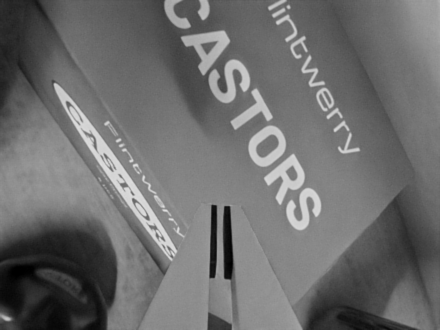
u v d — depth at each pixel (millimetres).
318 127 207
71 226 244
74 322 201
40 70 200
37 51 185
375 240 363
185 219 170
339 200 211
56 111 225
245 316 84
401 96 327
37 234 235
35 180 236
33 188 235
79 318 204
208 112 178
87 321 207
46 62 184
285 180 196
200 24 179
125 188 209
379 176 226
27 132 236
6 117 231
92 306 212
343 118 216
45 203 238
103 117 167
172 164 169
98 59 157
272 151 193
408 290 381
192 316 83
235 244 110
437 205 345
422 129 325
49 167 240
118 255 256
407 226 383
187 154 172
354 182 217
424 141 328
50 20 150
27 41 188
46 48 171
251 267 101
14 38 234
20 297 192
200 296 89
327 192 208
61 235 241
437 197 341
